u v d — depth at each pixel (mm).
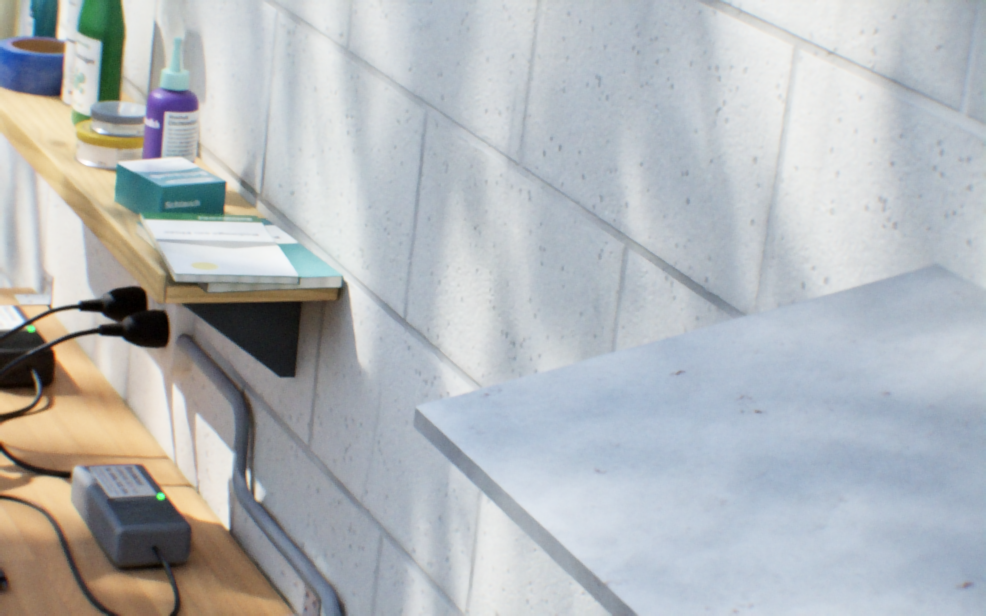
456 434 1510
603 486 1431
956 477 1396
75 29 3102
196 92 2982
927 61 1669
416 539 2430
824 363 1544
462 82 2318
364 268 2534
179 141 2813
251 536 2840
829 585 1307
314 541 2669
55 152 2931
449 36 2342
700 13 1932
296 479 2712
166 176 2726
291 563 2671
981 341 1548
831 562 1328
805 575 1319
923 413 1470
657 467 1445
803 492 1400
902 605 1282
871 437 1450
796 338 1580
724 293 1907
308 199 2667
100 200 2771
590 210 2098
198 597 2716
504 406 1537
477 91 2290
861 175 1740
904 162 1694
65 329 3464
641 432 1486
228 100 2883
